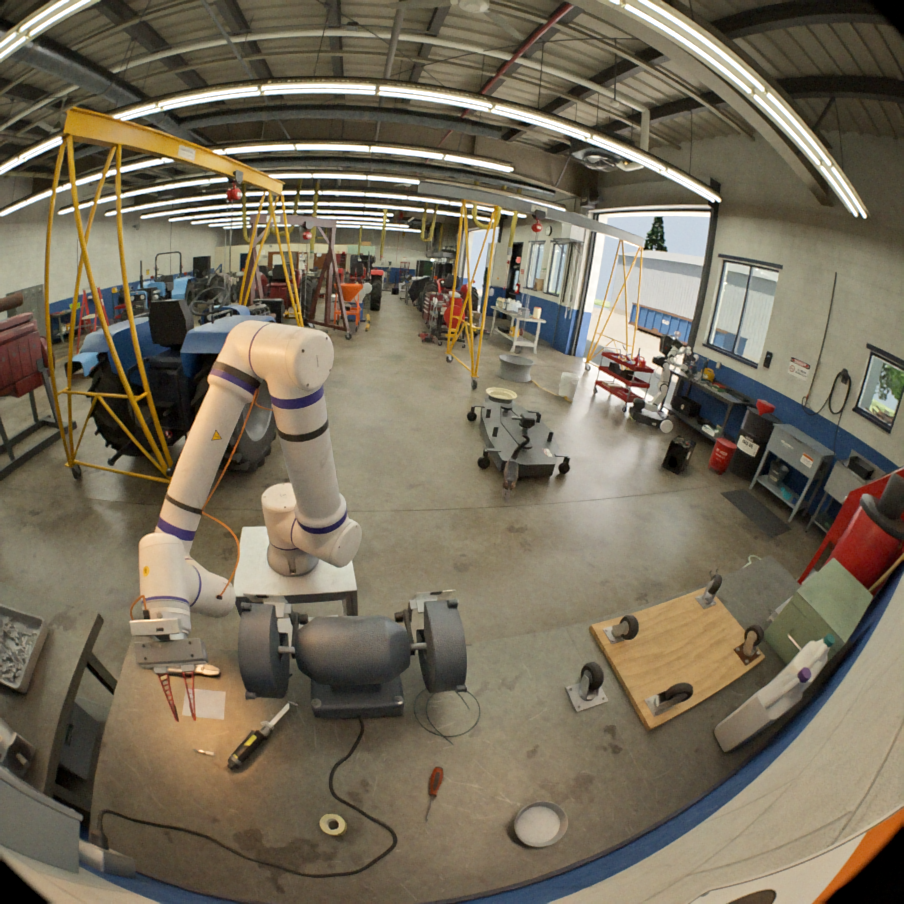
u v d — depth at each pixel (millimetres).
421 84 2753
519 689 834
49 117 2085
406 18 2697
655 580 2334
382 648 665
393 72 4279
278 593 1120
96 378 2310
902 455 1831
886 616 423
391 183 11762
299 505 999
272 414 3292
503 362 6413
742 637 903
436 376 6142
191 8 1607
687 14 1296
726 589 1152
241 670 560
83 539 1885
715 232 4508
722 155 3876
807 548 2571
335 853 394
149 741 495
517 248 12717
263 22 2371
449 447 3932
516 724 737
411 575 2283
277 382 773
